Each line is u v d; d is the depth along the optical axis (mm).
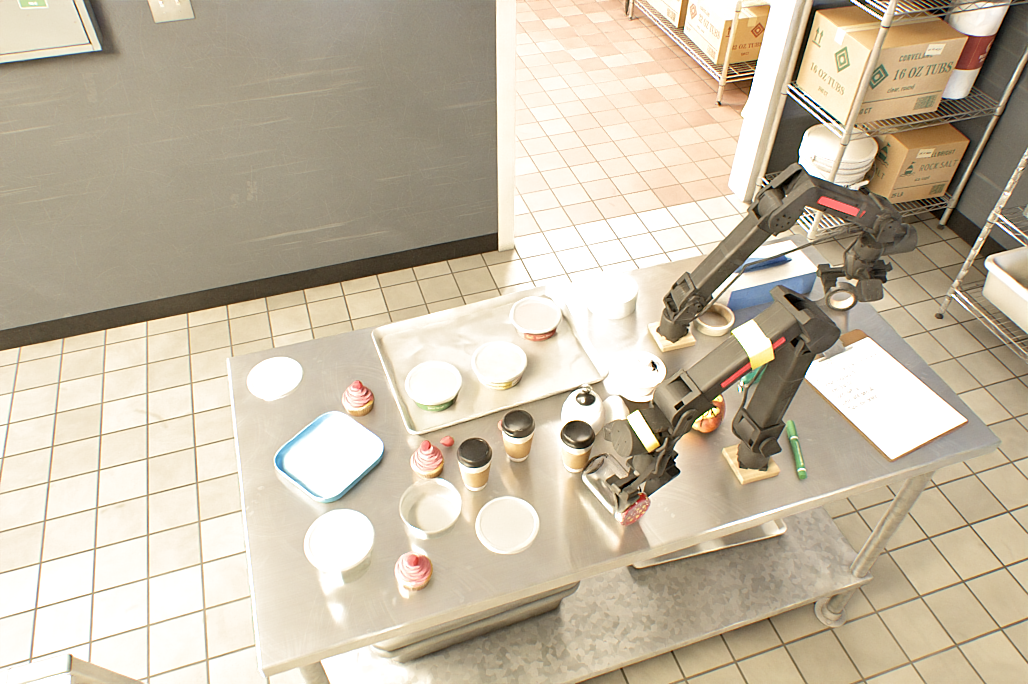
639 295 1894
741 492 1497
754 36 4263
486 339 1780
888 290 3244
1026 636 2206
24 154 2500
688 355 1752
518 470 1530
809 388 1685
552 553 1403
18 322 2912
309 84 2639
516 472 1527
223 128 2649
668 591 2029
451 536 1426
